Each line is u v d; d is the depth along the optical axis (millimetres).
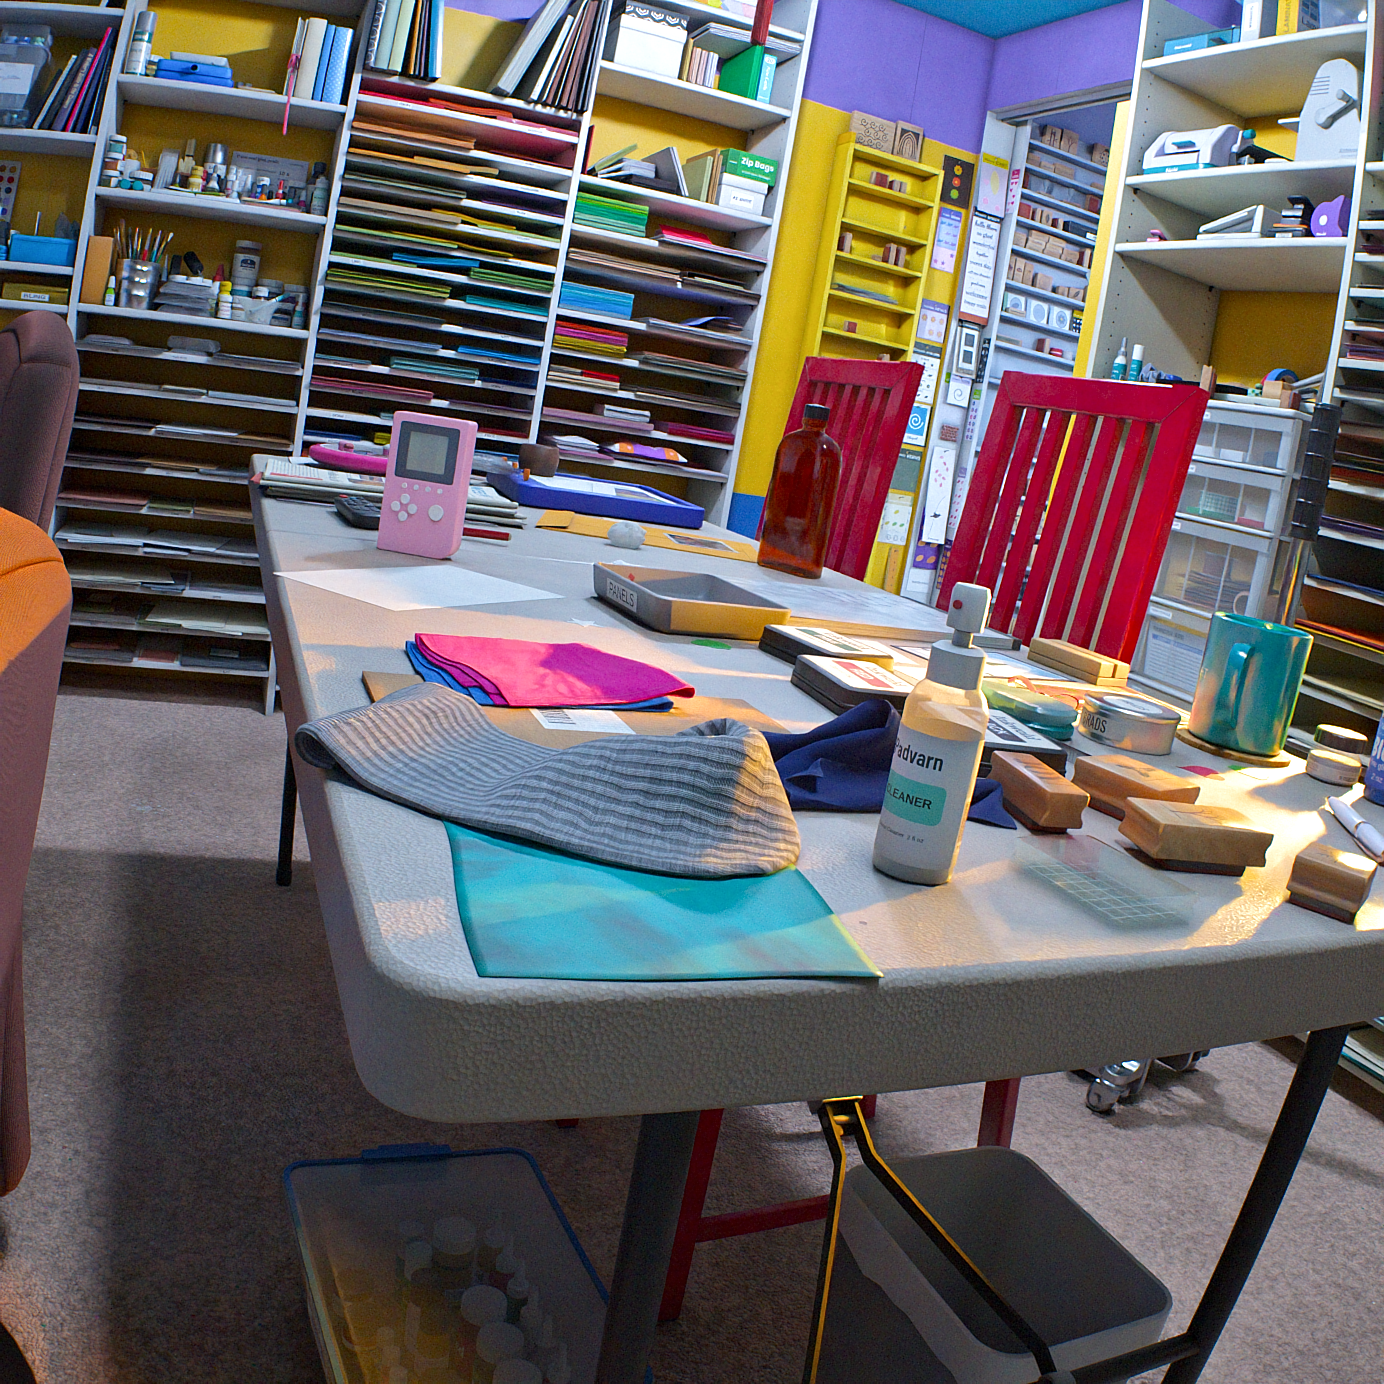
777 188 3180
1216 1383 1147
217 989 1670
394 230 3070
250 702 3095
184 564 3111
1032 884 521
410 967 352
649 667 729
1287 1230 1464
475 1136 1456
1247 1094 1858
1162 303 2646
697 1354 1137
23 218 2718
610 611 1022
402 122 2937
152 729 2731
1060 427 1363
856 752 607
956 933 452
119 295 2647
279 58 2862
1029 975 431
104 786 2328
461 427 1115
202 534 3077
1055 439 1365
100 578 2763
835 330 3557
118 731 2668
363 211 2794
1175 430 1184
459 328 2958
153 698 2966
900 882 497
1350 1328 1241
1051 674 1097
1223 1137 1710
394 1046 352
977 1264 1077
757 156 3143
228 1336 1021
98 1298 1015
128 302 2652
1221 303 2706
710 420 3480
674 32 2962
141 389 2701
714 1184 1445
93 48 2446
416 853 439
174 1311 1032
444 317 3213
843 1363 963
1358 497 2083
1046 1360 706
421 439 1123
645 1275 519
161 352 2697
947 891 496
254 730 2875
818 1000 395
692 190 3167
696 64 3004
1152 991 460
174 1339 994
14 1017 937
